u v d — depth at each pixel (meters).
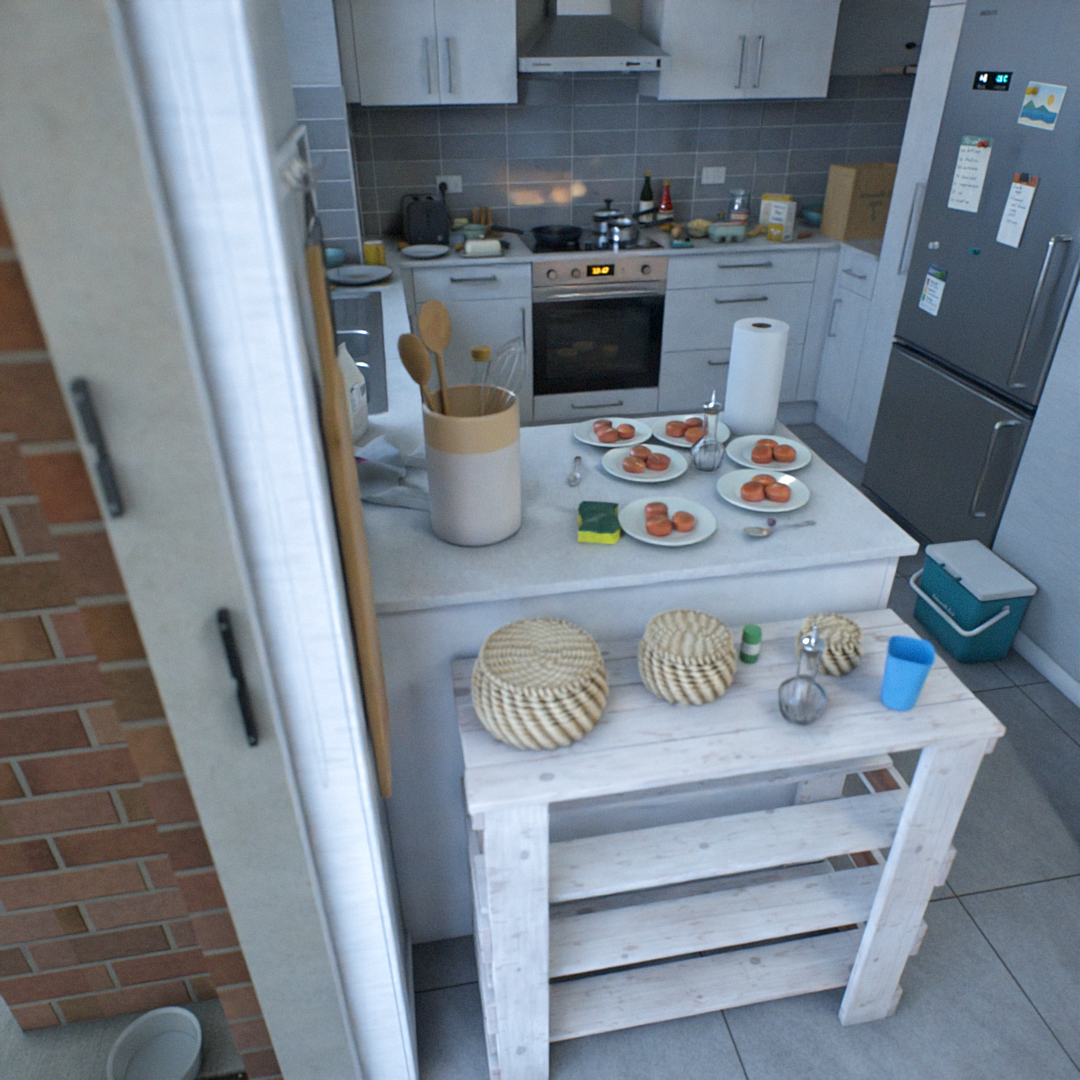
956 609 2.462
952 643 2.501
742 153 3.931
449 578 1.300
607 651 1.353
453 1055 1.521
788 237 3.619
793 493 1.520
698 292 3.628
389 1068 1.379
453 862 1.604
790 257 3.622
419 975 1.654
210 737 0.916
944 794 1.247
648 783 1.114
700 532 1.393
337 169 3.104
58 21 0.574
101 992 1.545
